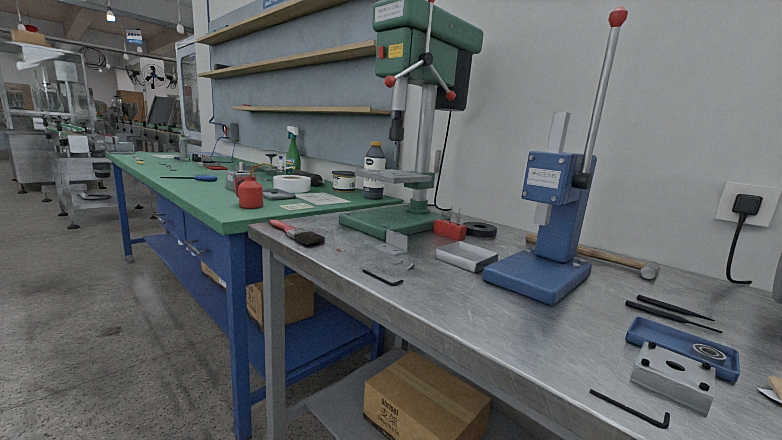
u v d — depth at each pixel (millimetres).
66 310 1896
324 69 1689
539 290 599
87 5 6609
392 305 562
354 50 1380
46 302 1959
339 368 1601
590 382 407
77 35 9857
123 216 2499
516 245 929
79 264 2472
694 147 808
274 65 1871
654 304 628
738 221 749
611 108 914
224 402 1358
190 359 1585
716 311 621
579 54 949
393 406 1003
